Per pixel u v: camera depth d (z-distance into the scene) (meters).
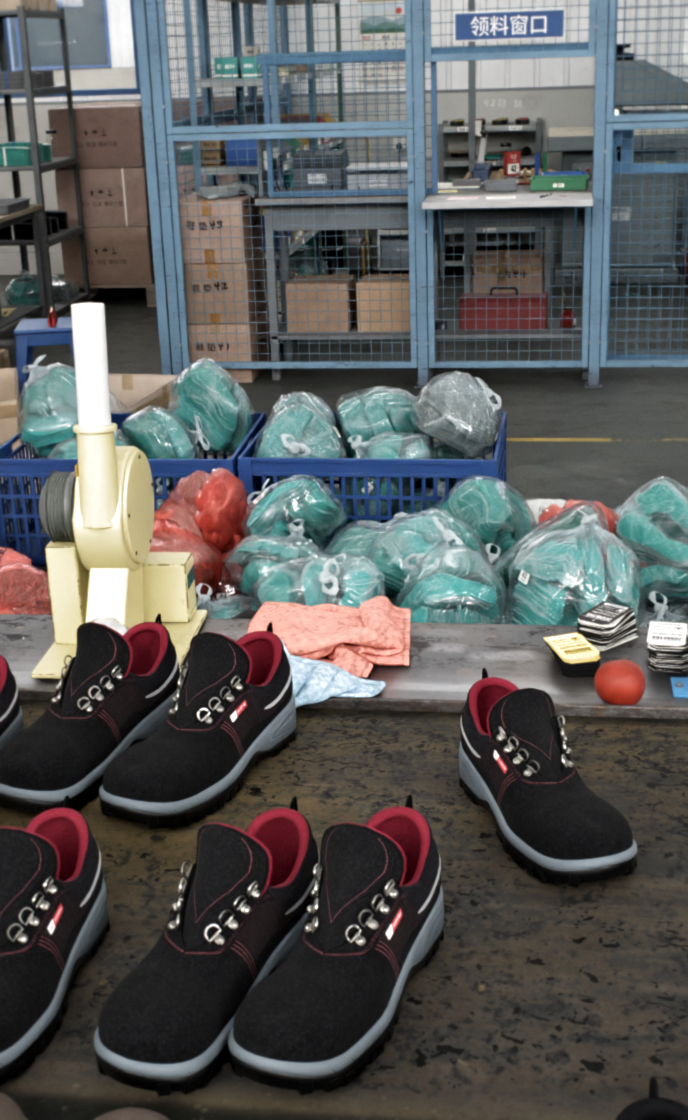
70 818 1.386
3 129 10.487
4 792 1.600
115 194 9.086
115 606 1.985
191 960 1.232
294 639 1.975
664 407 6.372
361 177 6.831
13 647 2.096
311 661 1.937
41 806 1.598
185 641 2.065
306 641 1.964
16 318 7.936
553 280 9.758
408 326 7.033
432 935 1.342
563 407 6.432
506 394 6.701
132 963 1.362
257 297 7.188
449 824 1.584
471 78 8.438
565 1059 1.215
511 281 8.194
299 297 7.063
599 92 6.351
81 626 1.717
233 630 2.130
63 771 1.610
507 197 6.445
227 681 1.664
